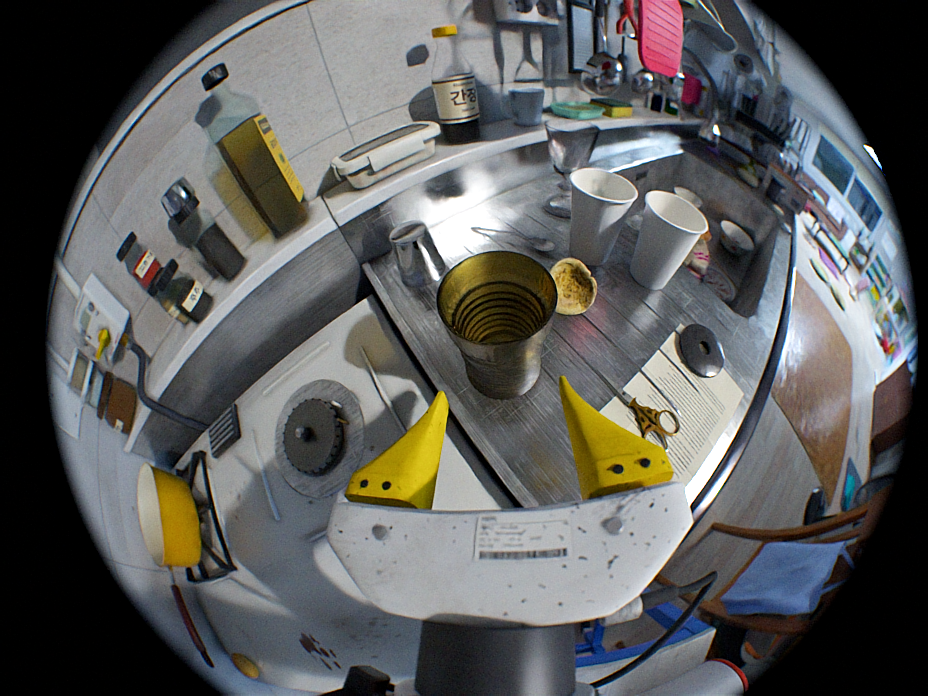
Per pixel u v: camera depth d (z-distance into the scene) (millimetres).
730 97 391
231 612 122
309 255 303
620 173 483
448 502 231
